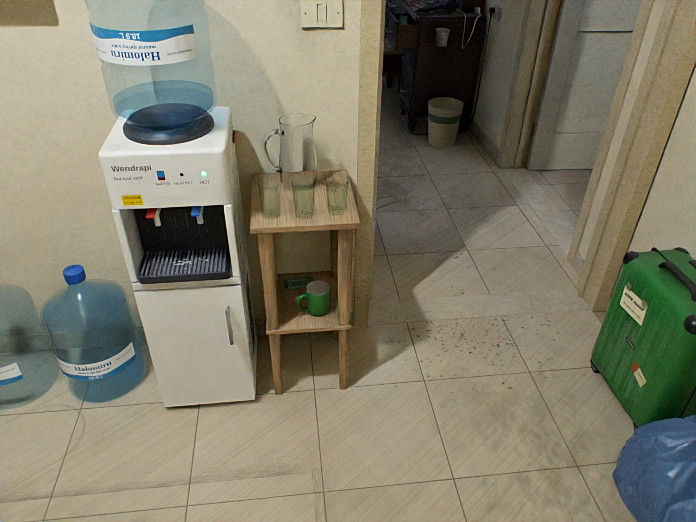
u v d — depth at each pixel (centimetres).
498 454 181.8
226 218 152.5
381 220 297.6
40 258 194.0
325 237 203.0
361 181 190.0
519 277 258.8
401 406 197.1
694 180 184.6
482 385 205.5
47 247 191.8
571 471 177.1
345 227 159.5
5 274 196.0
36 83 160.7
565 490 171.8
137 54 127.4
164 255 167.1
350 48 165.5
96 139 172.2
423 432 188.3
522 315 237.3
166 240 167.9
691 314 158.2
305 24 159.4
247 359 183.9
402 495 169.7
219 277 161.8
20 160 173.2
